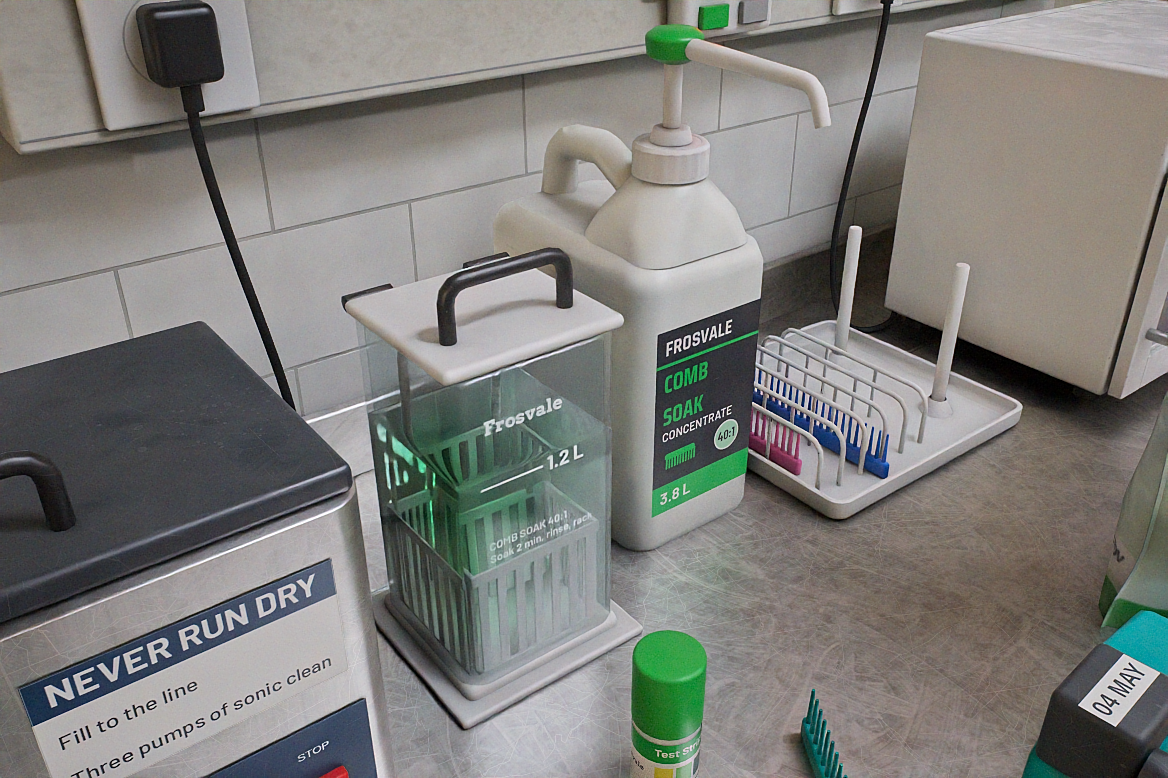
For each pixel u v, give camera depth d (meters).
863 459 0.758
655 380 0.628
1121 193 0.778
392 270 0.734
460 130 0.724
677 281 0.607
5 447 0.413
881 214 1.070
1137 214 0.773
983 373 0.913
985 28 0.887
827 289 1.048
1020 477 0.769
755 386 0.791
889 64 0.984
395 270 0.735
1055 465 0.783
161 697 0.383
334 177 0.679
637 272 0.603
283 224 0.670
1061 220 0.823
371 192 0.700
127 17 0.519
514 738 0.553
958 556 0.687
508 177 0.764
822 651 0.609
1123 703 0.385
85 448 0.412
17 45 0.503
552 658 0.595
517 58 0.679
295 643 0.413
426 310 0.527
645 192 0.610
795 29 0.888
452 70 0.653
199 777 0.410
